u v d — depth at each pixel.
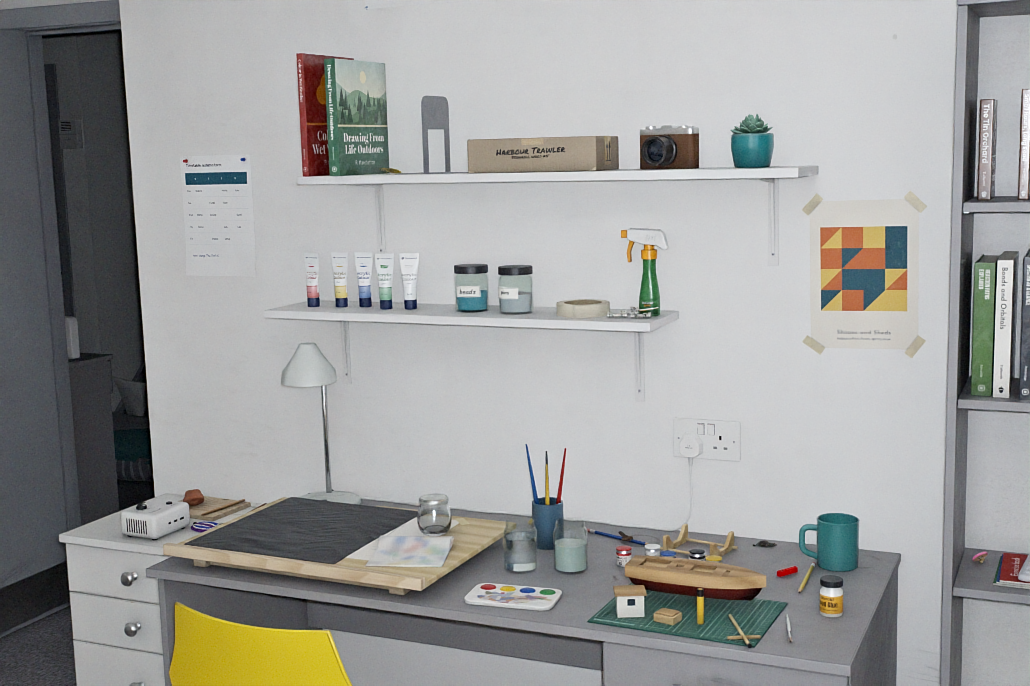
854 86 2.487
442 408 2.969
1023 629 2.478
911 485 2.556
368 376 3.039
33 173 4.271
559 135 2.751
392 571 2.413
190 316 3.227
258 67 3.035
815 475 2.633
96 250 6.796
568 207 2.767
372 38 2.900
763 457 2.672
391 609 2.364
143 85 3.180
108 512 4.857
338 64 2.717
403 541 2.550
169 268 3.232
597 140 2.541
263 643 2.092
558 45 2.721
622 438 2.796
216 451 3.258
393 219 2.948
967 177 2.243
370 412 3.051
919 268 2.488
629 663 2.195
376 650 3.147
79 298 6.859
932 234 2.469
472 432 2.946
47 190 4.385
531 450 2.891
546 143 2.570
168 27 3.123
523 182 2.801
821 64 2.506
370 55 2.909
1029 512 2.441
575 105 2.726
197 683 2.214
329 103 2.722
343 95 2.739
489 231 2.853
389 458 3.049
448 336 2.934
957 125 2.150
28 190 4.254
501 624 2.273
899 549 2.585
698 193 2.645
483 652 2.925
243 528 2.712
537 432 2.878
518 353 2.868
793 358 2.615
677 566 2.334
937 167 2.447
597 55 2.690
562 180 2.550
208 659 2.176
